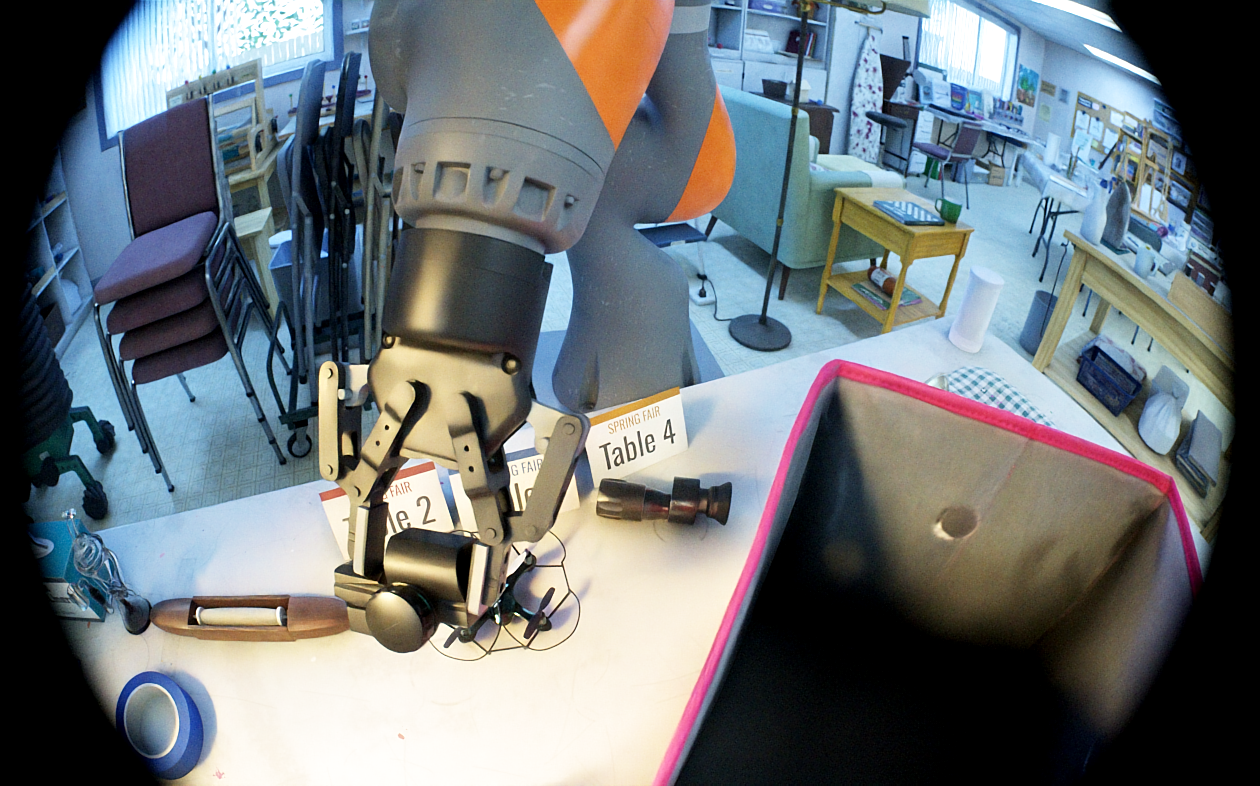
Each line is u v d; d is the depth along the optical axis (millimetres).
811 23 3703
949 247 1893
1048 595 297
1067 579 285
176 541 462
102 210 2340
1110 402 1443
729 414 687
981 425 272
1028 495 273
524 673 414
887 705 371
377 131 1185
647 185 648
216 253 1292
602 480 544
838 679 397
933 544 325
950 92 4774
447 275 218
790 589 404
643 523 550
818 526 357
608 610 469
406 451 247
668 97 578
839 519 348
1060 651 276
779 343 2136
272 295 2147
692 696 150
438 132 206
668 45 522
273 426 1670
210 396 1771
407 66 227
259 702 345
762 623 445
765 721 370
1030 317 2201
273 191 3026
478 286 221
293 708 351
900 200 2020
